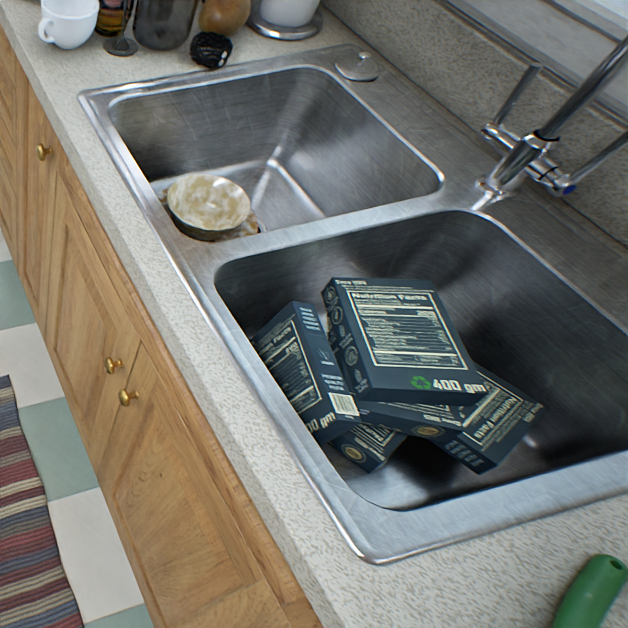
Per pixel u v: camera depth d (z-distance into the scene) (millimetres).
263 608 722
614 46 758
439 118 936
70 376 1436
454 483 786
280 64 1023
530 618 516
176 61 1025
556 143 770
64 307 1329
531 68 771
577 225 801
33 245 1498
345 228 789
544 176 778
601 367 730
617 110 777
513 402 784
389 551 536
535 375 798
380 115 941
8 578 1368
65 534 1437
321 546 539
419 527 553
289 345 770
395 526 552
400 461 802
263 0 1085
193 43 1019
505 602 522
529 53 854
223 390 632
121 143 883
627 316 714
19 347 1767
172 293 713
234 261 757
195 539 882
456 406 736
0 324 1817
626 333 703
